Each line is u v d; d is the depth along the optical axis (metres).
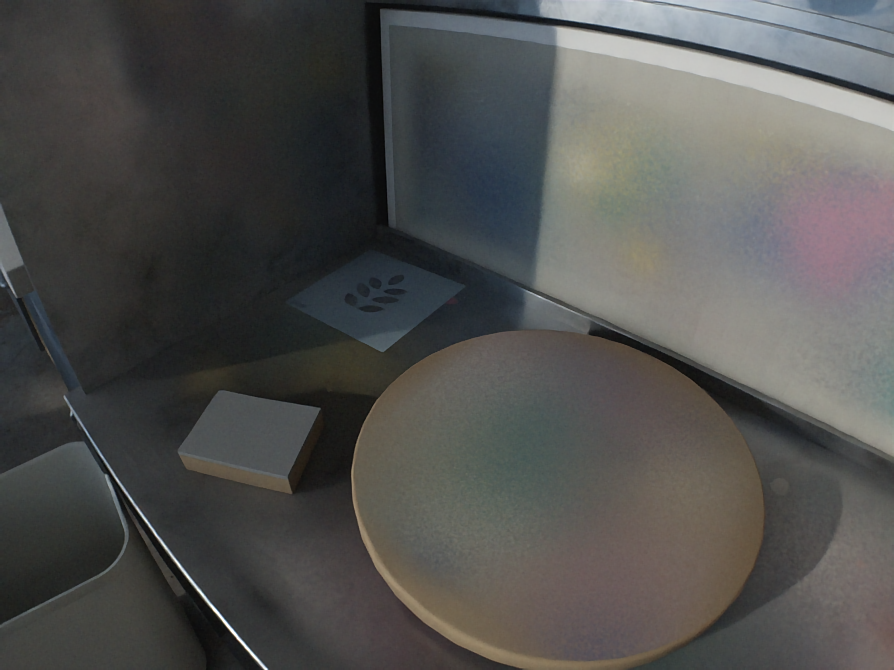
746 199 0.410
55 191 0.400
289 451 0.418
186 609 1.070
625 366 0.491
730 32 0.351
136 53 0.406
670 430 0.427
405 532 0.355
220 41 0.461
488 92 0.531
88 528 0.895
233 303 0.601
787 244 0.402
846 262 0.374
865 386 0.401
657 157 0.447
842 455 0.432
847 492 0.401
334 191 0.653
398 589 0.323
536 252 0.587
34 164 0.377
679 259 0.477
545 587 0.321
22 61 0.337
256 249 0.598
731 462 0.397
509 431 0.429
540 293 0.605
